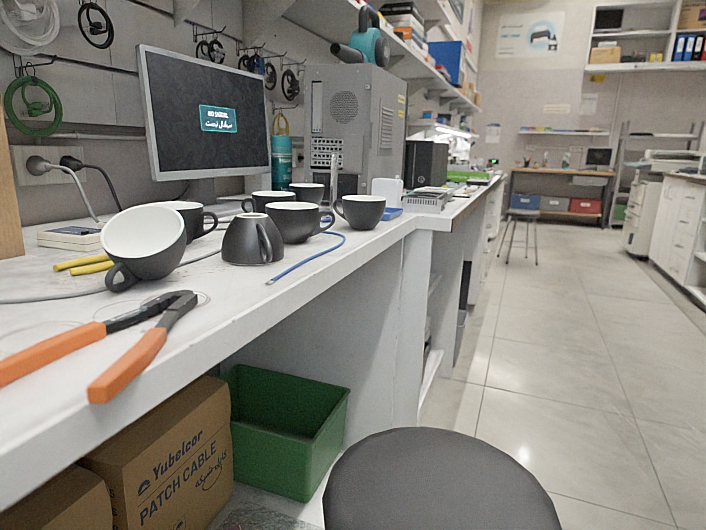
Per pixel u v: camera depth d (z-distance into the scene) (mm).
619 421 1830
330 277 687
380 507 561
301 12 1626
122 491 822
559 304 3208
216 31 1340
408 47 2205
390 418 1352
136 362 339
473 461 649
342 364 1371
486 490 594
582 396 2007
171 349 390
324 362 1394
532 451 1630
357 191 1289
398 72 2873
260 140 1278
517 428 1761
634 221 4595
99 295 518
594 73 6485
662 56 6147
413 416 1354
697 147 5871
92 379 338
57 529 705
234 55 1407
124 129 1083
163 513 932
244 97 1199
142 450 858
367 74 1199
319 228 819
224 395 1104
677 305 3264
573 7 6403
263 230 648
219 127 1116
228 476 1162
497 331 2695
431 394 1985
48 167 844
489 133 7177
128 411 342
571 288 3594
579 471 1536
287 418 1455
